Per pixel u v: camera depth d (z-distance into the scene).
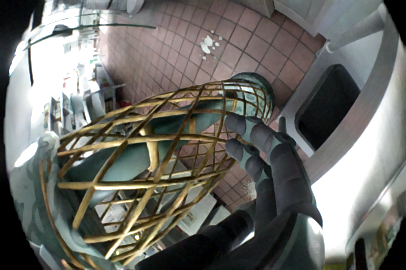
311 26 0.440
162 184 0.161
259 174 0.066
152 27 1.099
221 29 0.849
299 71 0.670
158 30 1.173
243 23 0.748
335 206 0.068
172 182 0.175
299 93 0.519
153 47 1.299
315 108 0.460
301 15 0.426
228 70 0.948
